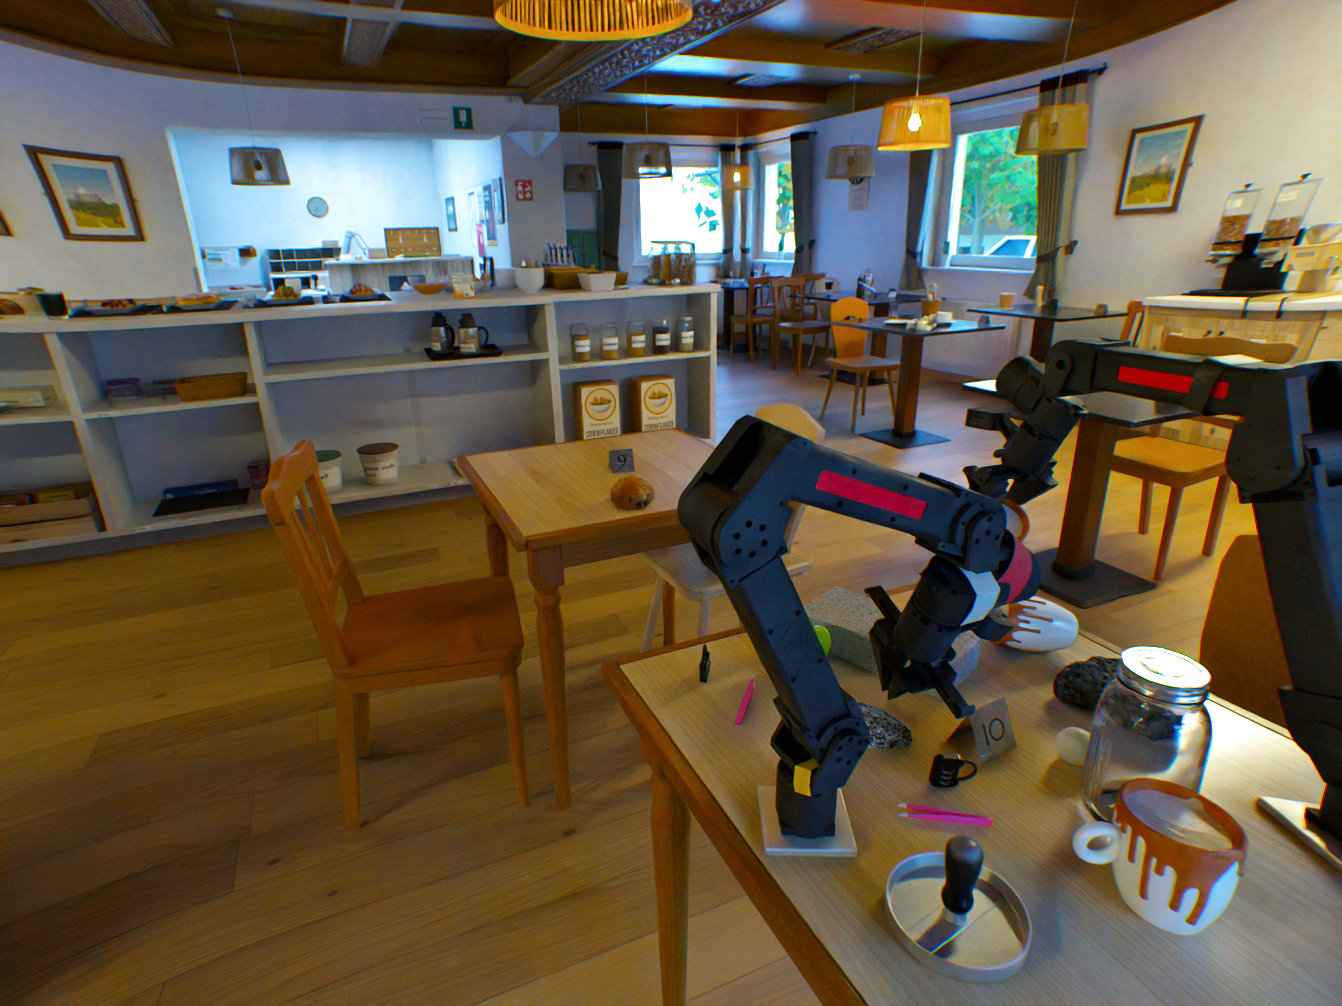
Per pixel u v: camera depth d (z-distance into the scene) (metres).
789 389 6.569
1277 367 0.702
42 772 2.019
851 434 5.078
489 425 4.341
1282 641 0.737
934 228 6.782
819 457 0.605
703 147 8.959
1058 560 2.951
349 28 5.061
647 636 2.321
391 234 10.921
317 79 6.053
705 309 4.409
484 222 8.415
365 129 6.604
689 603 2.817
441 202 10.830
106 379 3.522
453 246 10.507
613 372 4.556
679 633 2.608
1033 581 0.738
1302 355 3.811
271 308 3.475
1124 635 2.525
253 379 3.776
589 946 1.472
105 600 2.963
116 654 2.568
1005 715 0.873
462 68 6.514
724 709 0.958
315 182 10.351
